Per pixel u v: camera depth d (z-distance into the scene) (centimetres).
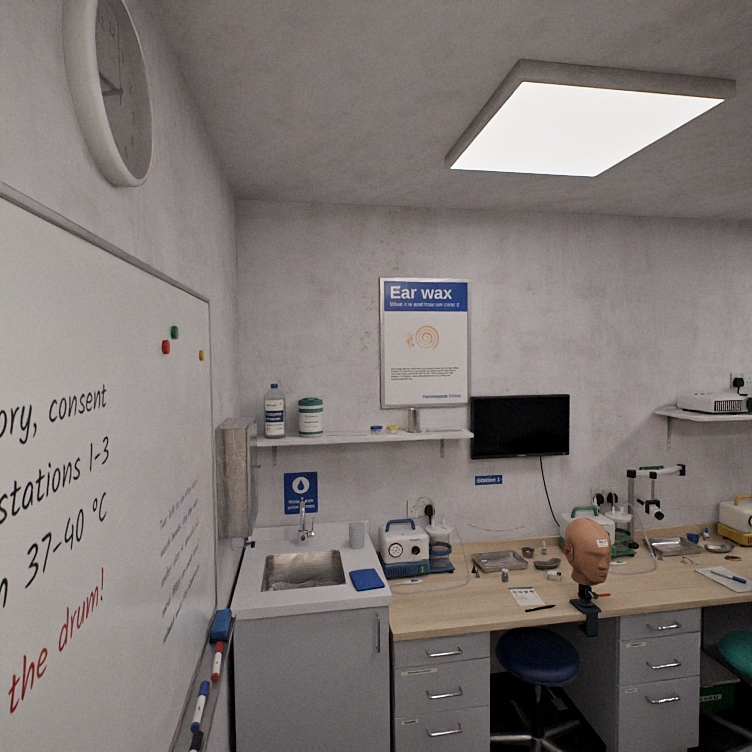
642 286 255.9
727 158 177.3
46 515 49.4
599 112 132.5
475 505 245.5
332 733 176.7
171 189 106.1
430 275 236.3
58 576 51.6
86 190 63.0
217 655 119.8
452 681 183.7
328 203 226.6
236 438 156.3
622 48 111.3
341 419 232.1
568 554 188.7
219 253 170.6
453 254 237.8
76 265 57.1
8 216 43.8
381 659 178.6
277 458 227.8
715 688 234.9
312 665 174.4
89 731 58.4
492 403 236.5
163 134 100.4
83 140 62.3
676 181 201.5
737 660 197.5
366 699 178.3
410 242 234.0
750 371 269.4
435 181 198.7
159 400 90.0
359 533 232.6
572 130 143.4
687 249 259.5
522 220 243.1
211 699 107.1
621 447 258.0
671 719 200.9
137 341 78.3
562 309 248.8
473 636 184.4
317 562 214.3
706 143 164.0
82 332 58.4
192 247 126.5
